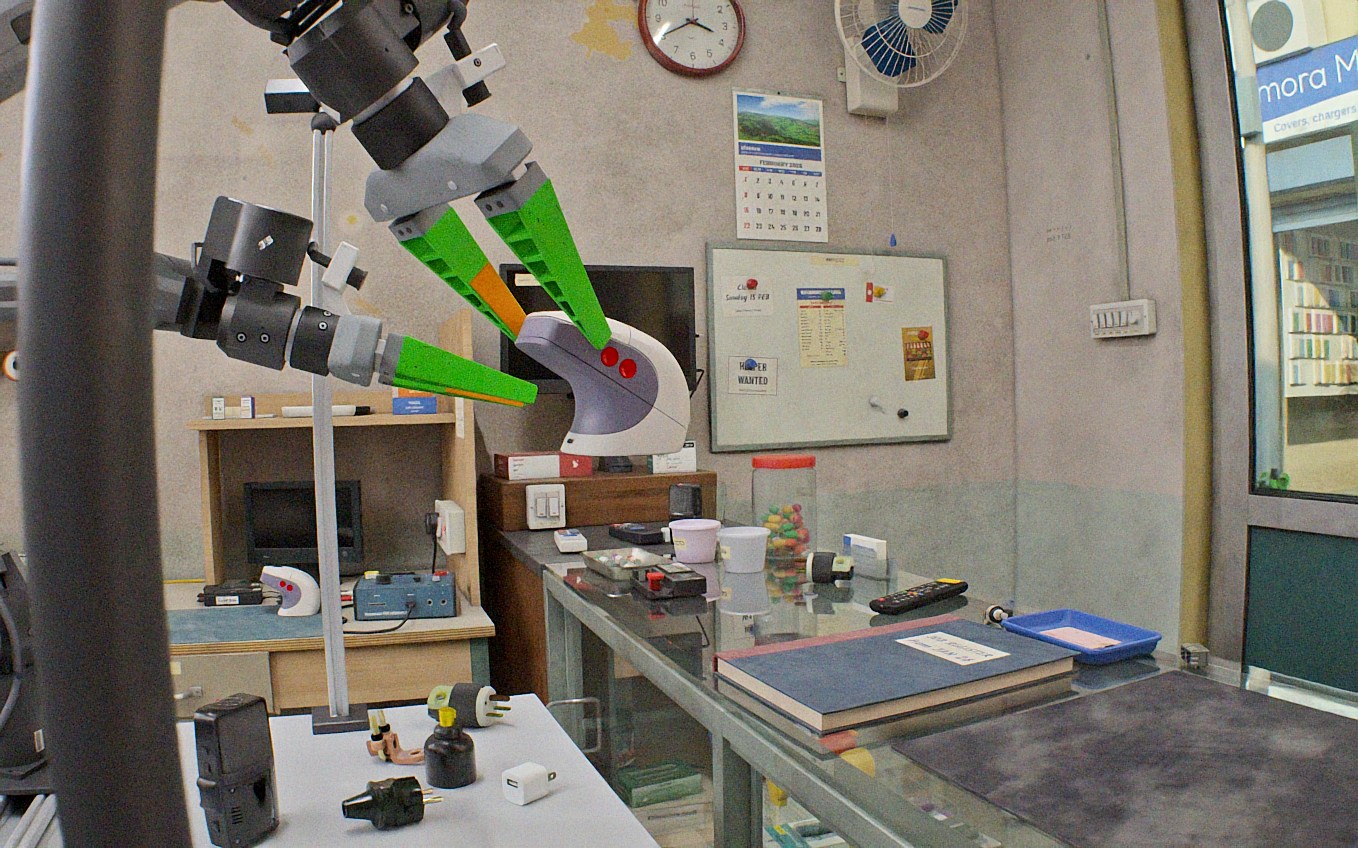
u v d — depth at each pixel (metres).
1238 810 0.524
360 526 1.965
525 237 0.513
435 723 0.946
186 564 1.979
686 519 1.688
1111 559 2.391
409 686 1.587
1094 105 2.389
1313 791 0.531
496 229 0.520
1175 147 2.162
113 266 0.103
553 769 0.827
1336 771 0.554
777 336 2.473
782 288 2.478
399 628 1.597
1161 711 0.721
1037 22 2.574
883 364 2.586
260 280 0.663
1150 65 2.186
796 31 2.515
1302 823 0.491
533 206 0.502
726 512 2.437
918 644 0.924
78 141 0.099
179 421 1.977
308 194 2.077
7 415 1.836
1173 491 2.187
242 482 2.026
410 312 2.161
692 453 2.126
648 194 2.365
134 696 0.103
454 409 1.918
